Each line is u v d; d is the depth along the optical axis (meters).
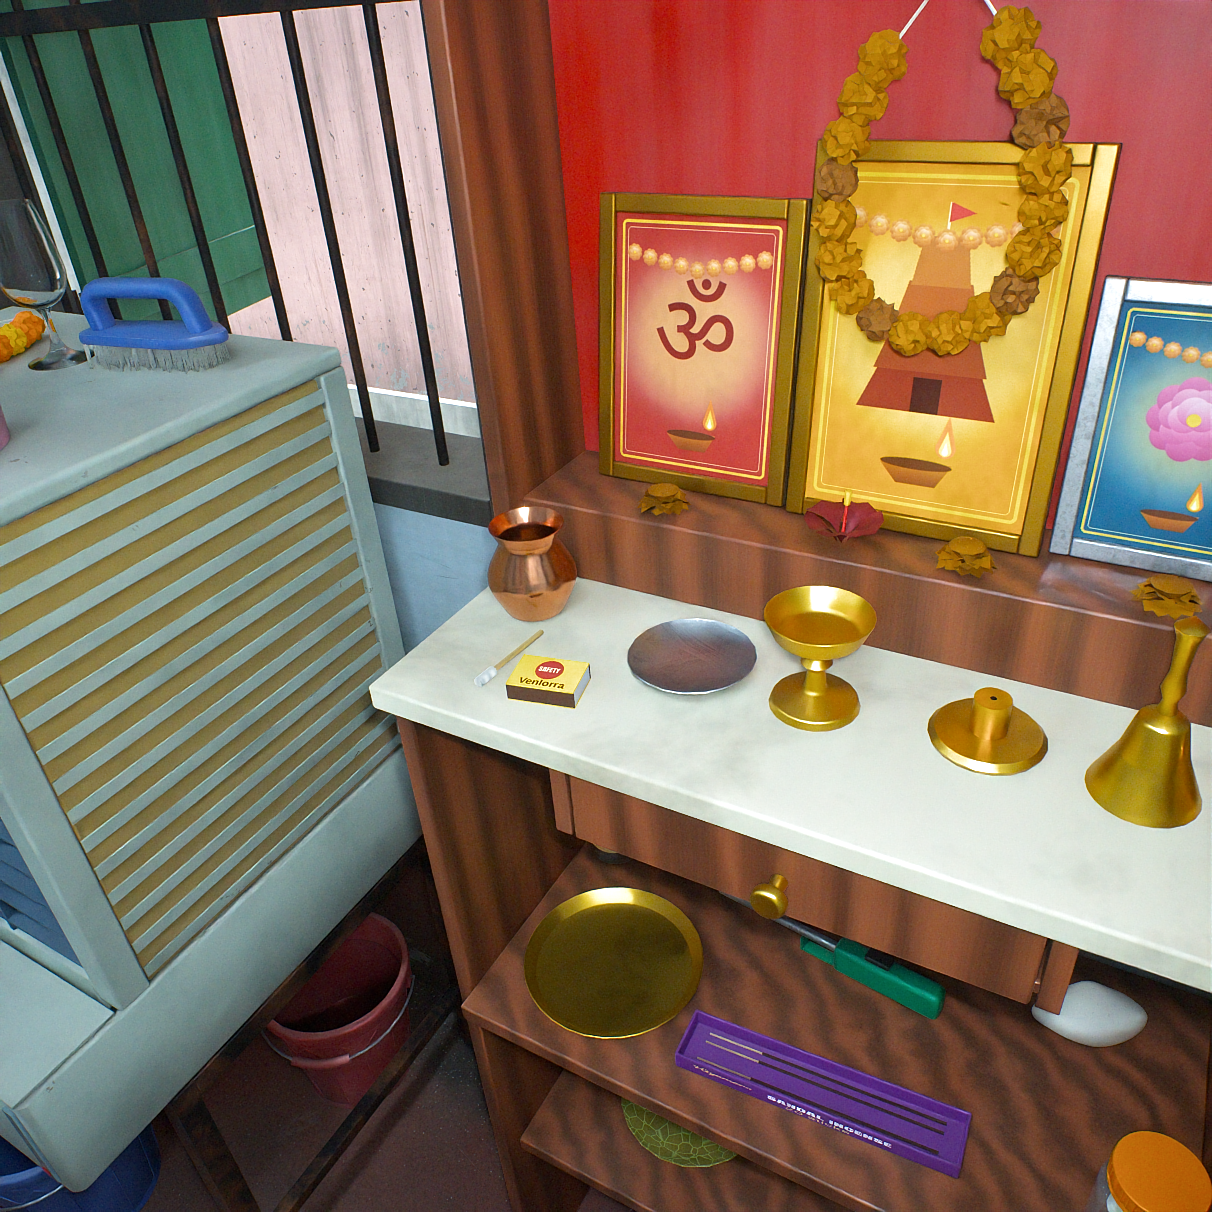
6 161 1.319
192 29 1.554
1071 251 0.624
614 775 0.656
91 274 1.438
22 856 0.835
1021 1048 0.868
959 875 0.557
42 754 0.799
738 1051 0.882
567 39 0.737
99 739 0.847
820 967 0.954
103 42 1.403
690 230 0.750
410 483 1.087
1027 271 0.593
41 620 0.774
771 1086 0.848
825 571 0.732
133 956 0.925
